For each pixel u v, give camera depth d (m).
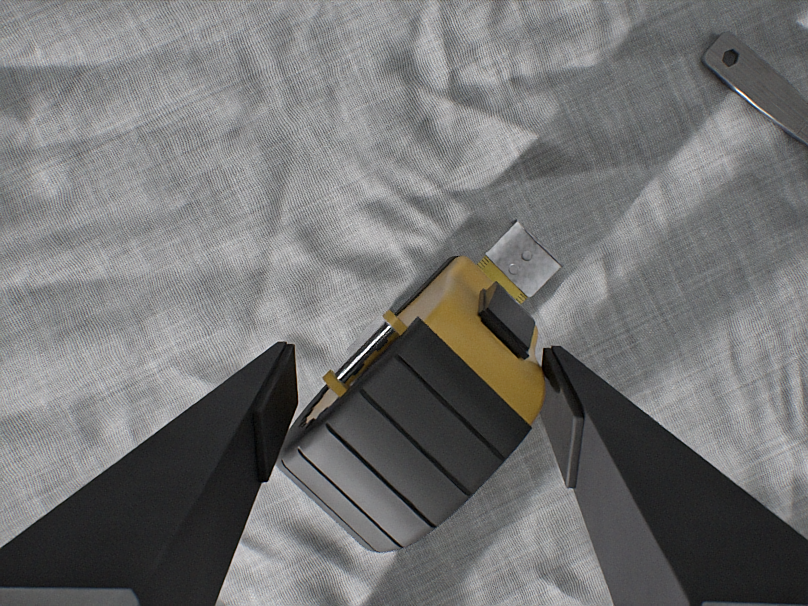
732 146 0.197
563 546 0.198
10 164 0.182
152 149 0.185
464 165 0.191
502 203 0.193
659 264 0.197
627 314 0.197
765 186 0.198
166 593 0.078
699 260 0.198
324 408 0.142
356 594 0.194
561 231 0.194
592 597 0.200
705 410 0.200
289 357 0.140
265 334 0.189
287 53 0.186
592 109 0.193
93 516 0.084
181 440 0.103
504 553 0.197
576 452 0.117
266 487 0.191
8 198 0.183
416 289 0.192
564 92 0.192
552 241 0.194
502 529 0.197
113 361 0.186
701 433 0.200
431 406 0.120
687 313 0.198
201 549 0.090
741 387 0.200
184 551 0.083
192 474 0.093
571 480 0.120
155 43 0.184
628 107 0.194
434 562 0.196
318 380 0.191
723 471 0.201
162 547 0.078
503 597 0.198
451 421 0.121
